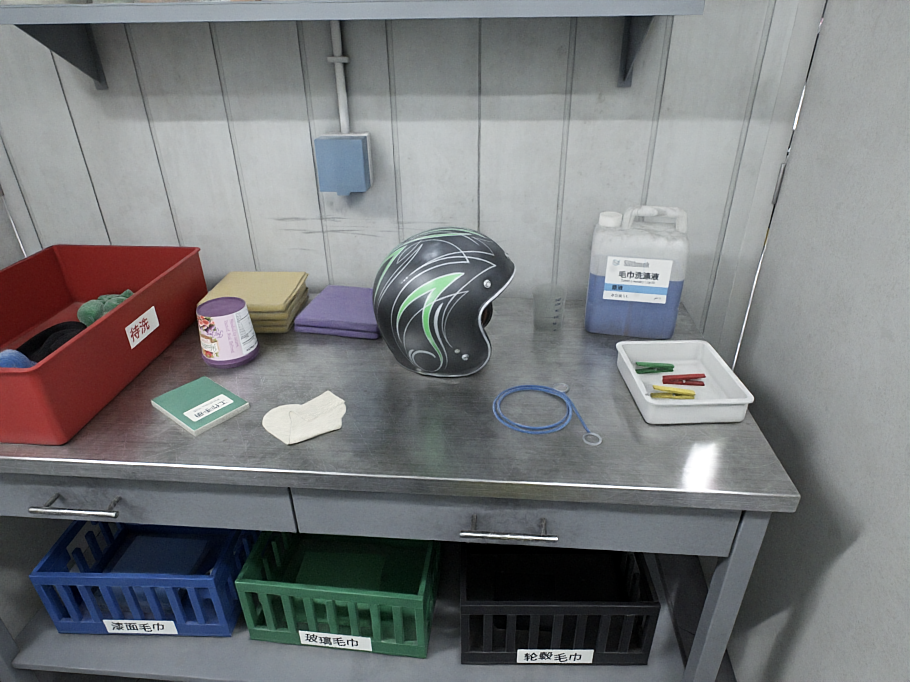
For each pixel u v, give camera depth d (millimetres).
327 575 1436
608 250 1170
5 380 888
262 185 1386
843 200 1031
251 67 1262
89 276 1403
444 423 990
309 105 1294
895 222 883
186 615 1350
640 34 1071
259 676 1235
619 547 942
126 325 1093
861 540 932
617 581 1418
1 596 1471
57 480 975
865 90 978
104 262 1381
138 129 1347
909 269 846
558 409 1022
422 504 932
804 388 1139
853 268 990
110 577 1224
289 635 1276
